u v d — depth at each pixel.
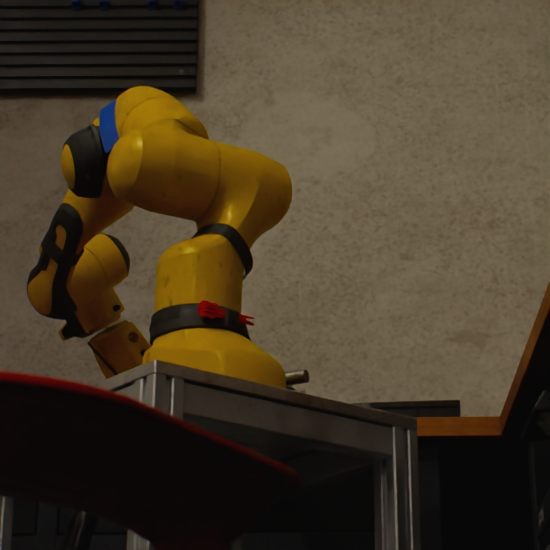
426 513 2.327
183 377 1.717
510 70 3.412
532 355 1.988
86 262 2.658
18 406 0.661
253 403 1.773
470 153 3.328
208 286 1.971
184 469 0.752
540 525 2.147
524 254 3.233
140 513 0.780
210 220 2.060
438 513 2.327
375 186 3.293
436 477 2.350
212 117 3.355
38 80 3.362
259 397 1.786
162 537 0.794
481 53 3.429
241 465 0.779
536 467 2.189
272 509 2.329
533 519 2.210
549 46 3.437
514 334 3.159
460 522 2.919
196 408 1.718
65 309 2.629
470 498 2.735
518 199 3.285
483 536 2.981
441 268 3.217
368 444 1.870
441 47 3.434
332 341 3.150
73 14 3.421
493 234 3.251
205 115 3.357
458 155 3.326
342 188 3.290
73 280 2.630
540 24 3.460
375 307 3.180
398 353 3.139
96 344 2.789
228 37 3.437
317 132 3.344
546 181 3.303
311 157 3.319
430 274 3.211
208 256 1.987
